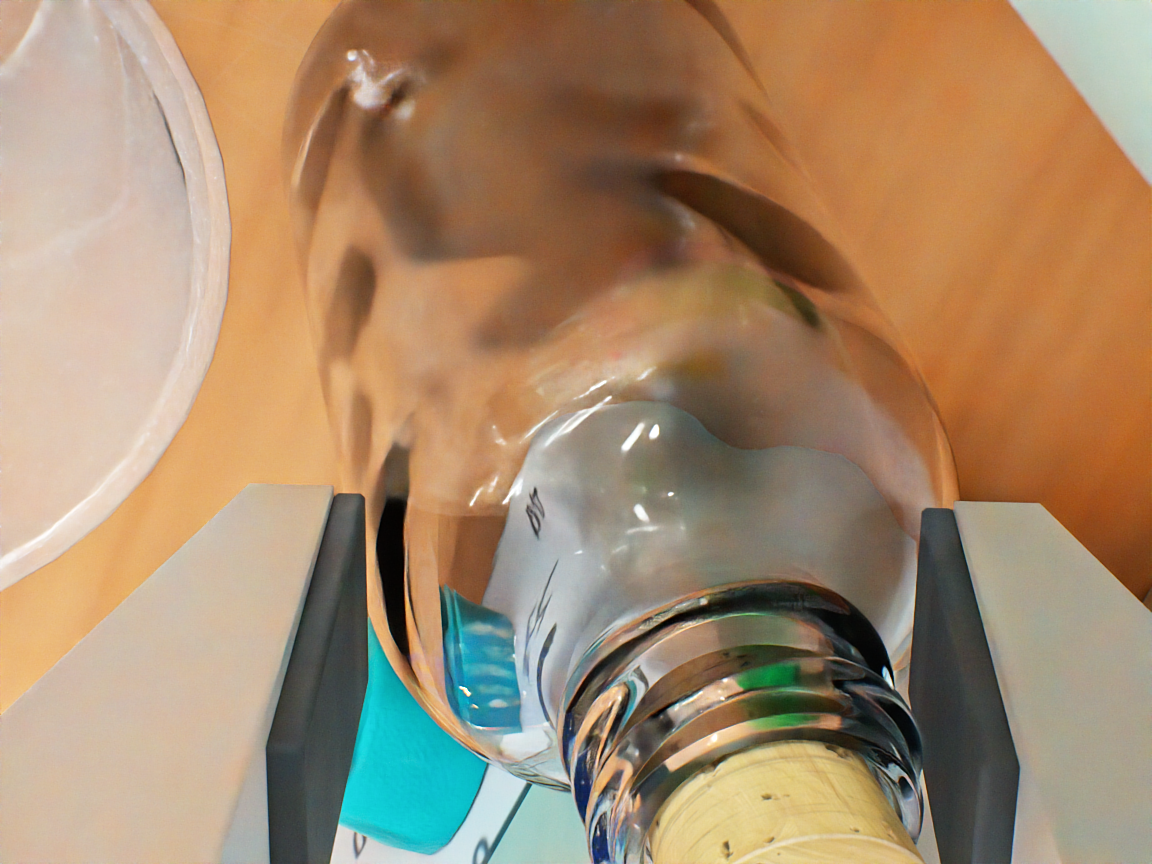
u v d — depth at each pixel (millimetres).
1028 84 230
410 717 224
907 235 236
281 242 226
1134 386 250
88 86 215
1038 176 235
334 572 152
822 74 226
